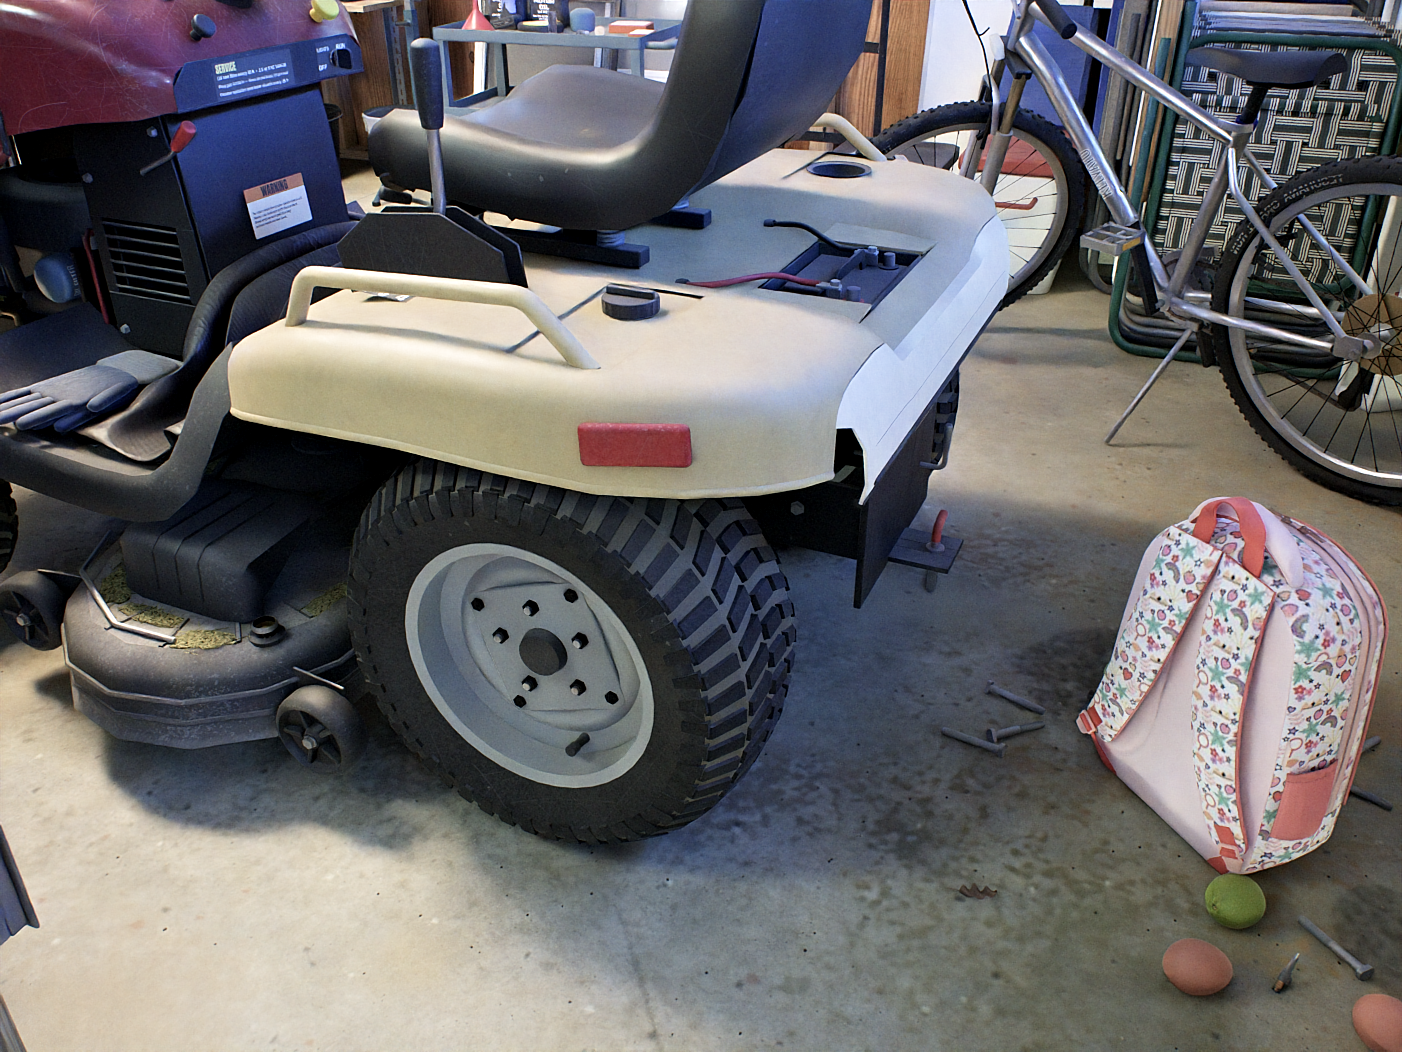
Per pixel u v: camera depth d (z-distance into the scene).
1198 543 1.383
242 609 1.574
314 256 1.913
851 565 2.110
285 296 1.813
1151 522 2.241
